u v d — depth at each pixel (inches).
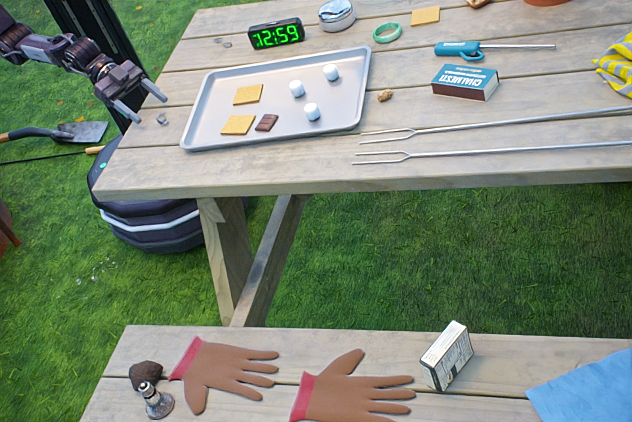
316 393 66.33
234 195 69.53
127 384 72.88
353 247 101.56
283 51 81.03
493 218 98.55
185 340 74.59
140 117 79.74
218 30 87.49
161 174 72.32
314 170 66.92
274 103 75.00
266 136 70.31
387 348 67.76
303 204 90.08
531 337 64.79
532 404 60.82
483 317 88.89
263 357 70.25
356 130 69.07
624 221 92.93
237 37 85.38
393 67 73.95
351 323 93.25
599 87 64.36
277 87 76.69
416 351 66.77
